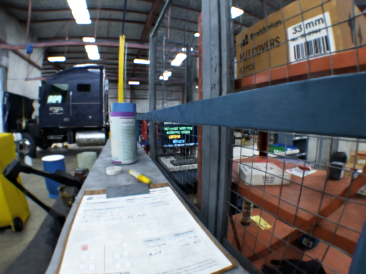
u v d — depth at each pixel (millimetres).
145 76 23327
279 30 438
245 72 605
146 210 313
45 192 2692
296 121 125
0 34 5992
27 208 1776
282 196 444
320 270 370
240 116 192
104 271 153
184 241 226
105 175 516
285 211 370
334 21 273
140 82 26156
